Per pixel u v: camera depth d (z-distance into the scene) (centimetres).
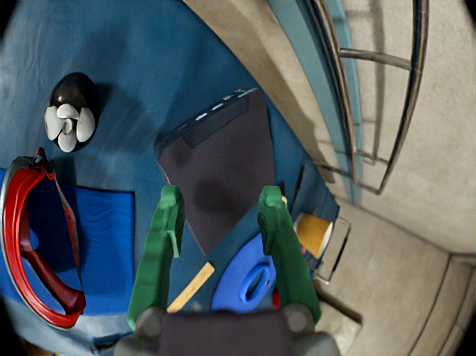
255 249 36.7
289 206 45.6
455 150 15.9
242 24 37.2
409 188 51.7
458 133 12.7
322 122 61.4
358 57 16.6
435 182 31.8
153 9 13.6
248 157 23.3
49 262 8.7
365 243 138.2
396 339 73.3
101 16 9.6
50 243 9.1
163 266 8.1
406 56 16.5
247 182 24.3
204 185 19.3
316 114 59.0
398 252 108.2
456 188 21.0
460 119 10.5
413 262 91.4
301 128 78.3
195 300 28.5
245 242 35.0
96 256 14.2
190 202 18.4
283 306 7.0
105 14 9.8
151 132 17.5
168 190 12.1
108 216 15.1
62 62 7.9
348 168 79.0
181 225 12.6
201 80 20.4
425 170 33.7
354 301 126.4
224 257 31.4
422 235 86.0
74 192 11.7
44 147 8.2
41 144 7.8
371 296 115.1
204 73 20.4
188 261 25.4
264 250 11.6
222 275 32.4
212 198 20.5
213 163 19.5
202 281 28.2
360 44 23.4
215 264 30.1
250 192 25.3
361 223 147.2
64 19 6.3
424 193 43.2
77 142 9.0
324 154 90.4
